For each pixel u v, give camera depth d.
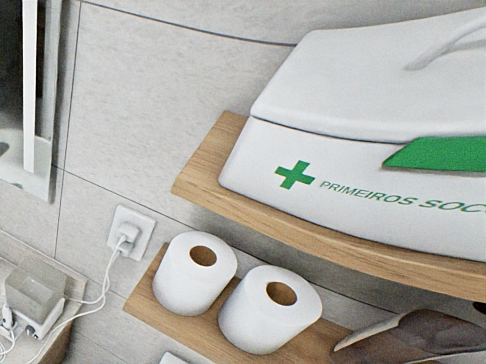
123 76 0.572
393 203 0.349
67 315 1.036
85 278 0.985
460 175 0.327
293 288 0.559
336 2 0.413
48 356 1.142
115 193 0.737
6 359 0.966
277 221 0.399
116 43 0.545
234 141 0.474
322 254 0.394
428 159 0.318
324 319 0.641
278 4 0.428
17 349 0.981
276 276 0.572
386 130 0.320
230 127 0.491
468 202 0.336
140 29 0.513
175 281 0.600
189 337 0.626
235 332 0.598
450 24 0.377
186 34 0.485
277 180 0.383
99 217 0.808
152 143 0.618
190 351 0.932
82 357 1.334
